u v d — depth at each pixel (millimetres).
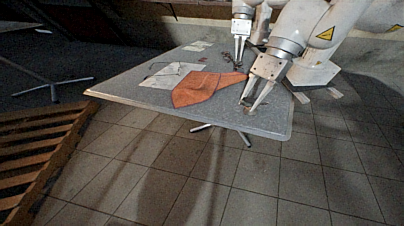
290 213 689
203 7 1559
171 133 1035
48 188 743
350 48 1639
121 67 1801
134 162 862
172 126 1085
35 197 673
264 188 770
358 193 764
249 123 334
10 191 728
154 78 478
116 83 449
